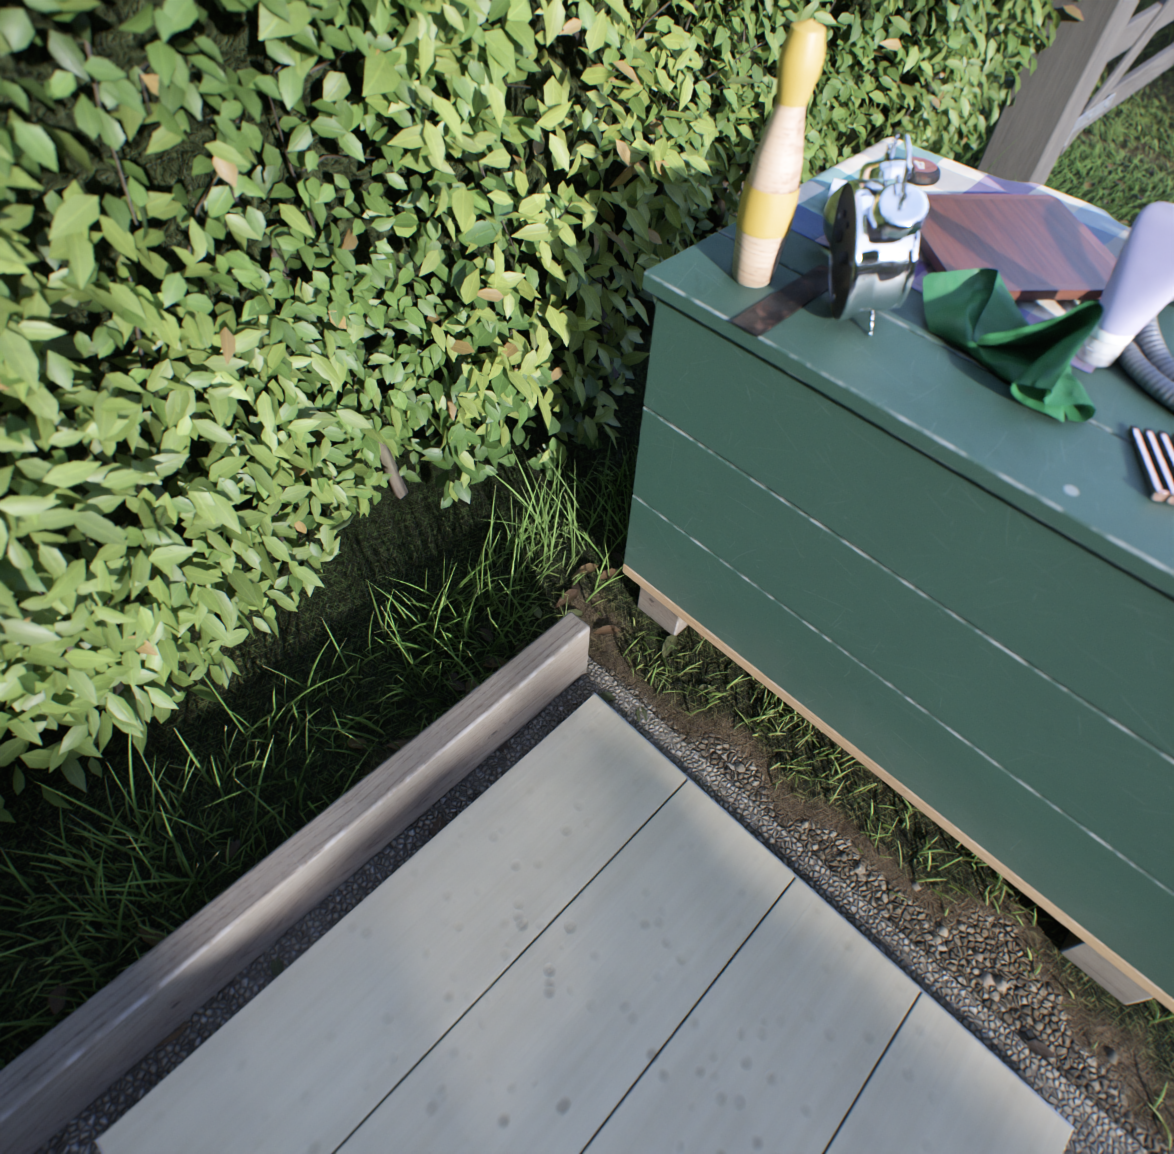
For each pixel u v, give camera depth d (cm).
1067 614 63.9
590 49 87.4
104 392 69.8
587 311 104.5
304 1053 78.6
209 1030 81.8
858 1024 82.4
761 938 87.4
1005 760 78.5
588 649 114.4
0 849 92.9
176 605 81.6
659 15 115.3
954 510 66.5
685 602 106.6
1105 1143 79.3
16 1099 68.2
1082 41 173.5
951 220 81.1
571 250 98.8
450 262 101.8
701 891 90.4
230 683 108.2
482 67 79.7
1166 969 78.3
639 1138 75.4
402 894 88.7
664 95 127.8
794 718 108.4
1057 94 181.8
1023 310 74.8
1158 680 61.3
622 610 119.1
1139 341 69.1
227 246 88.4
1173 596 55.6
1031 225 81.2
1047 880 83.8
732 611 99.6
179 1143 73.8
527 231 93.1
